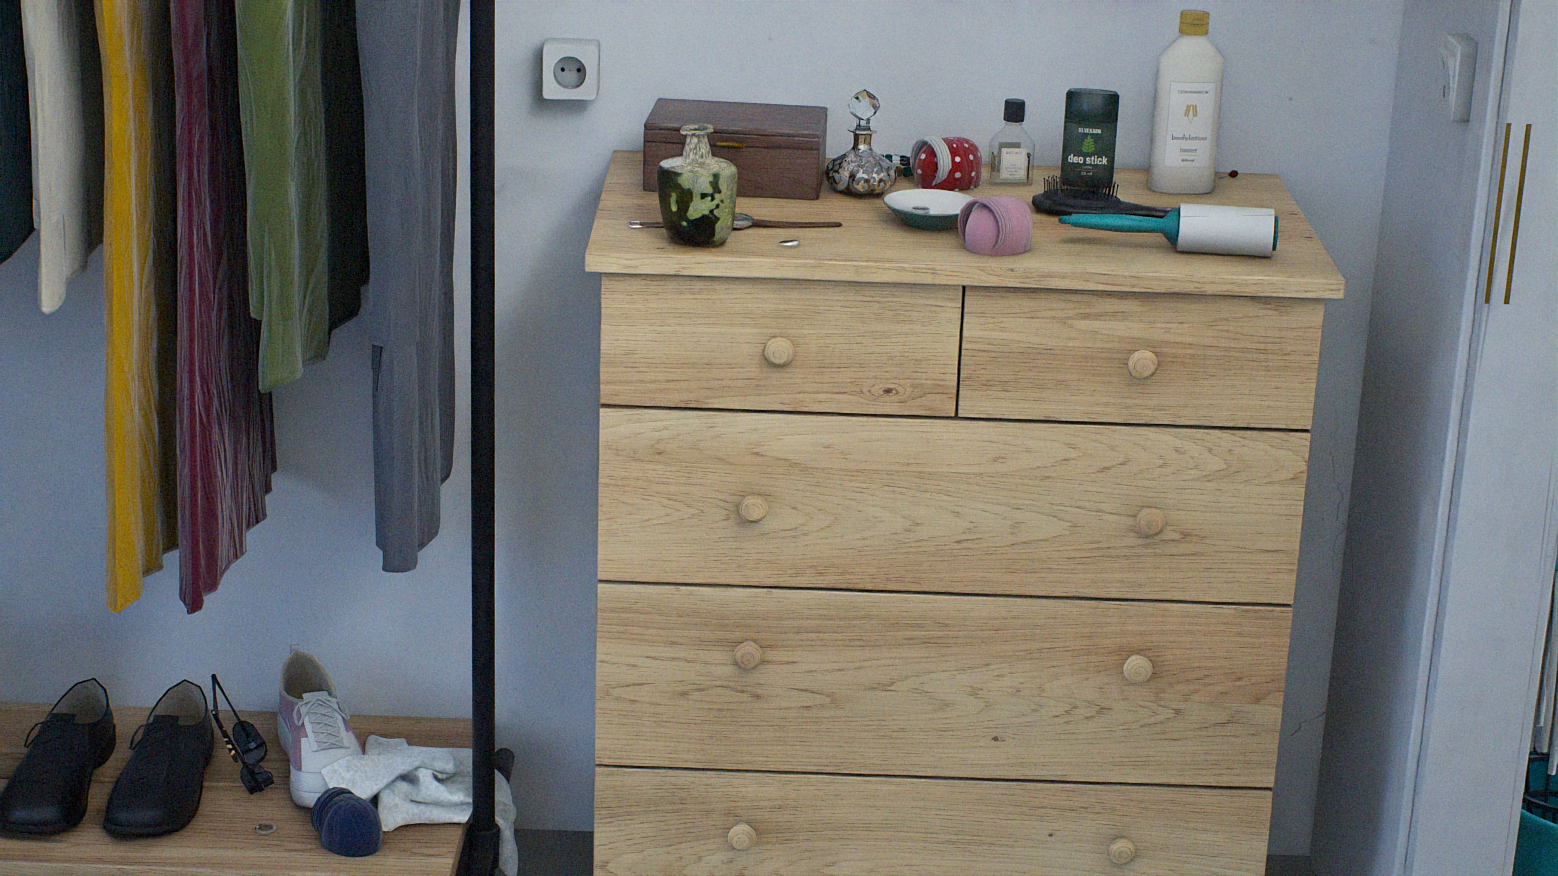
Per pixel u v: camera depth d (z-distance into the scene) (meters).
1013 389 2.972
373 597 3.537
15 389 3.446
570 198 3.358
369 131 2.797
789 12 3.280
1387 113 3.315
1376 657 3.294
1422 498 3.090
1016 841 3.155
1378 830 3.249
